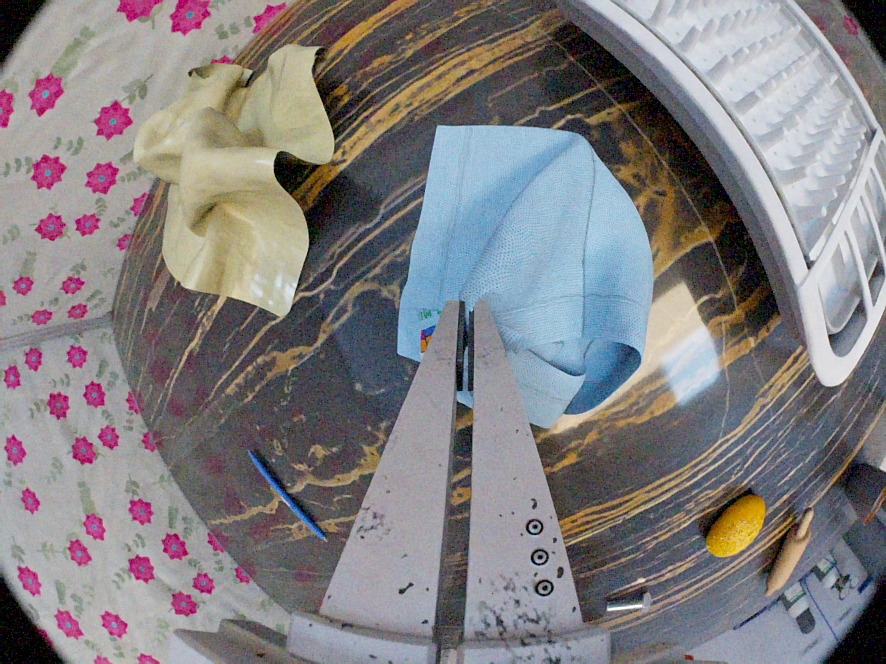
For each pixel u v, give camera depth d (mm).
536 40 151
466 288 122
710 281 151
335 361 228
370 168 197
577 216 151
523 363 170
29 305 148
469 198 182
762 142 85
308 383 239
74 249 210
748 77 78
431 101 179
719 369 156
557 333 164
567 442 192
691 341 160
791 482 132
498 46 159
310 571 308
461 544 229
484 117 173
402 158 191
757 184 78
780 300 107
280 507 288
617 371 172
